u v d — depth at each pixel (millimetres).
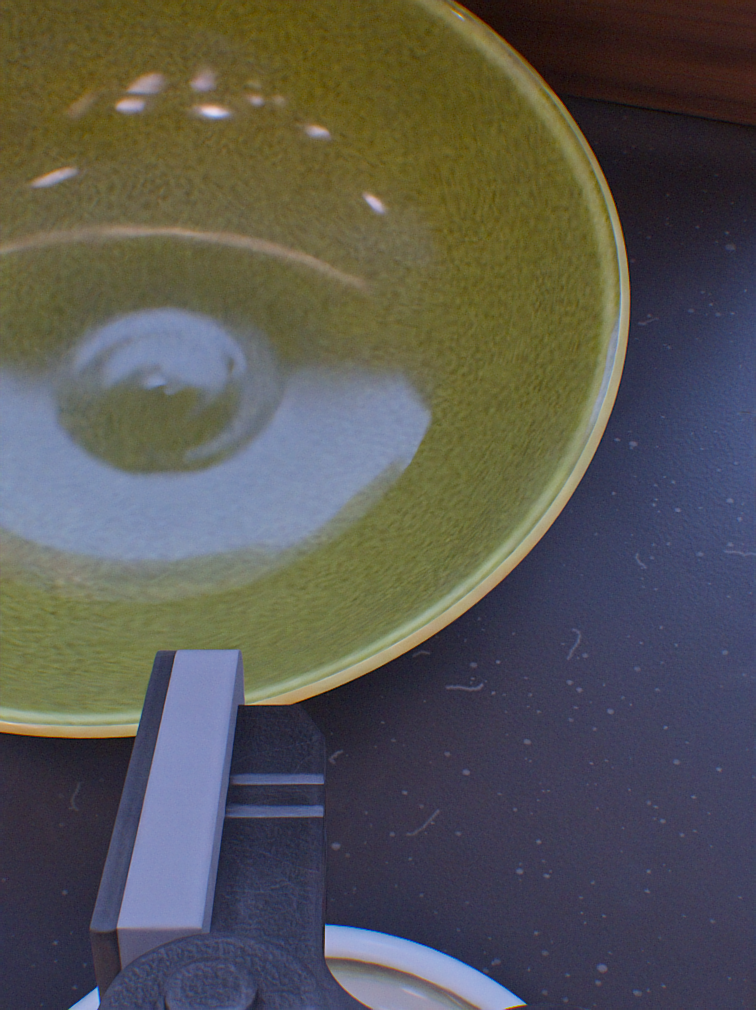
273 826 98
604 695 236
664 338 256
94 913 85
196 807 94
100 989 86
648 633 240
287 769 105
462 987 200
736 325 257
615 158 268
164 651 114
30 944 225
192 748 101
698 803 231
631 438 251
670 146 269
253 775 104
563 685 237
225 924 89
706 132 270
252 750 107
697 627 240
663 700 236
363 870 228
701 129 270
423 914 226
